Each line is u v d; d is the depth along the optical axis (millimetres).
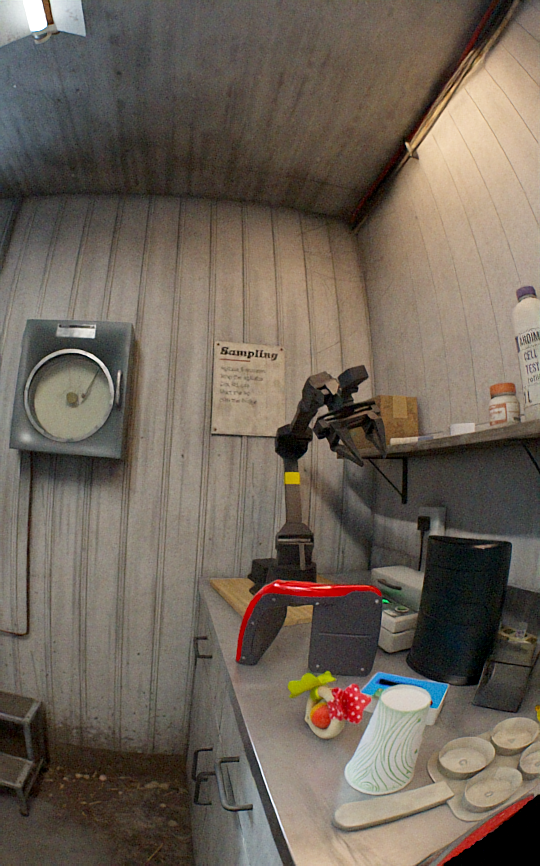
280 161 1108
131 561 1086
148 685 995
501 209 559
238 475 1149
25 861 349
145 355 1217
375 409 686
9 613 1030
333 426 654
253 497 1136
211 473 1148
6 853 360
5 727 922
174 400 1191
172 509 1123
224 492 1137
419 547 844
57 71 768
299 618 682
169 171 1212
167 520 1115
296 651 551
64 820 595
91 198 1338
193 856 479
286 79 772
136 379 1197
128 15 602
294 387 1210
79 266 1273
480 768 134
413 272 965
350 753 254
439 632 393
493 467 616
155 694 985
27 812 581
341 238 1340
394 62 618
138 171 1216
